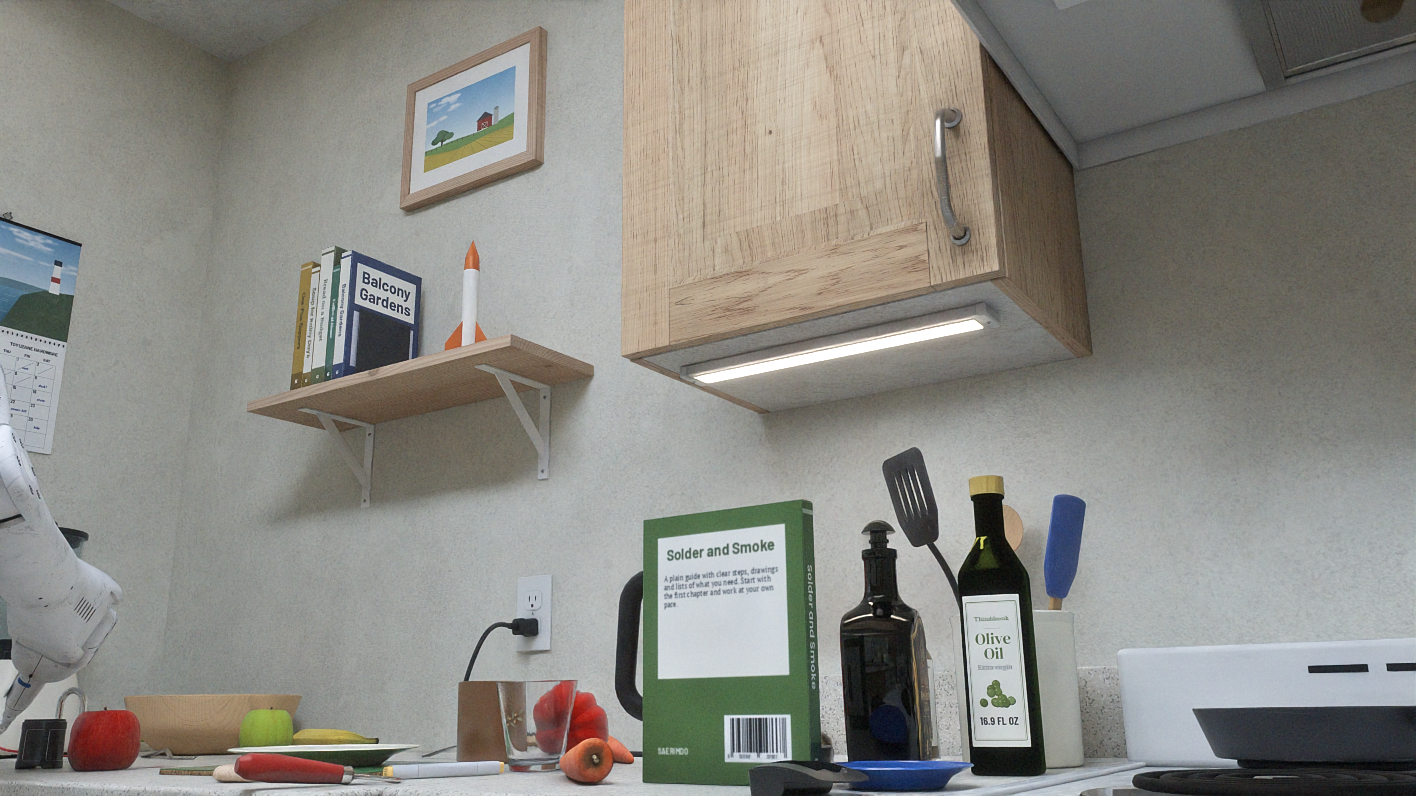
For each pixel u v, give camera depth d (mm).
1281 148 1246
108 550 2175
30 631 1229
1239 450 1203
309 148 2328
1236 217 1257
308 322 1896
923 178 1123
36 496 1068
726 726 905
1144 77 1229
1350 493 1136
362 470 1986
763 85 1266
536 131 1913
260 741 1596
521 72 1973
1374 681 1032
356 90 2278
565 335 1800
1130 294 1305
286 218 2319
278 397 1877
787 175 1220
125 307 2281
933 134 1127
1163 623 1208
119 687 2151
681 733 928
